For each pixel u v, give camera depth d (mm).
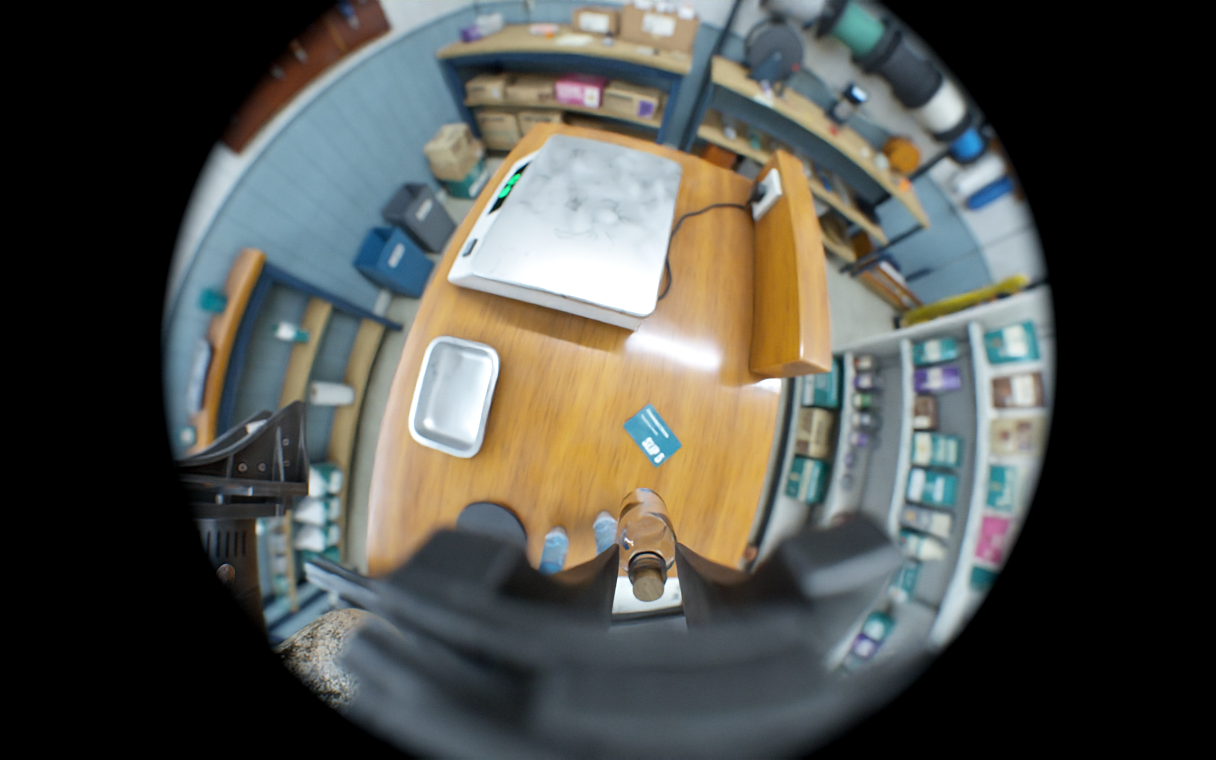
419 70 640
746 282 396
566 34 701
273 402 547
